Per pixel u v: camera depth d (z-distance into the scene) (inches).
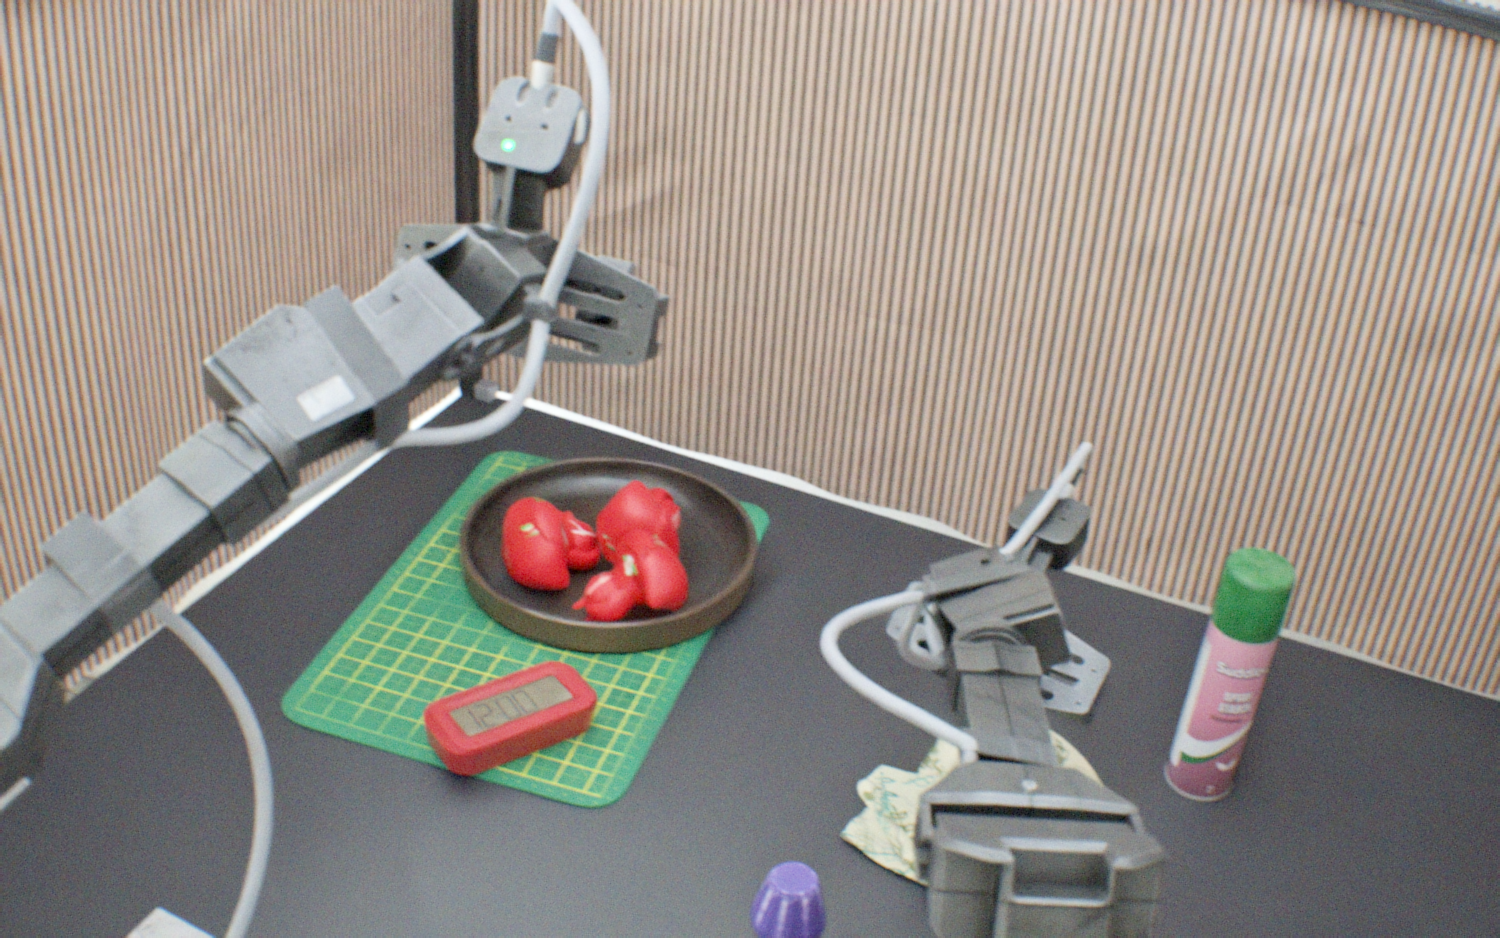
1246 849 47.67
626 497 55.93
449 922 43.50
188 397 52.58
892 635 42.98
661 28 57.45
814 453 63.28
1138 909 25.55
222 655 52.56
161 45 46.49
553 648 54.14
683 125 58.82
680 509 61.28
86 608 24.83
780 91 56.62
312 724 49.93
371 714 50.58
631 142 60.24
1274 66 48.60
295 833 45.89
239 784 47.42
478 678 52.52
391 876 44.80
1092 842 25.77
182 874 43.99
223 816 46.18
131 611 25.45
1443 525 52.75
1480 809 49.36
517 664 53.29
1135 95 51.01
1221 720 47.77
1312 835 48.25
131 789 46.72
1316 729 52.71
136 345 49.16
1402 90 47.05
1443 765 51.24
